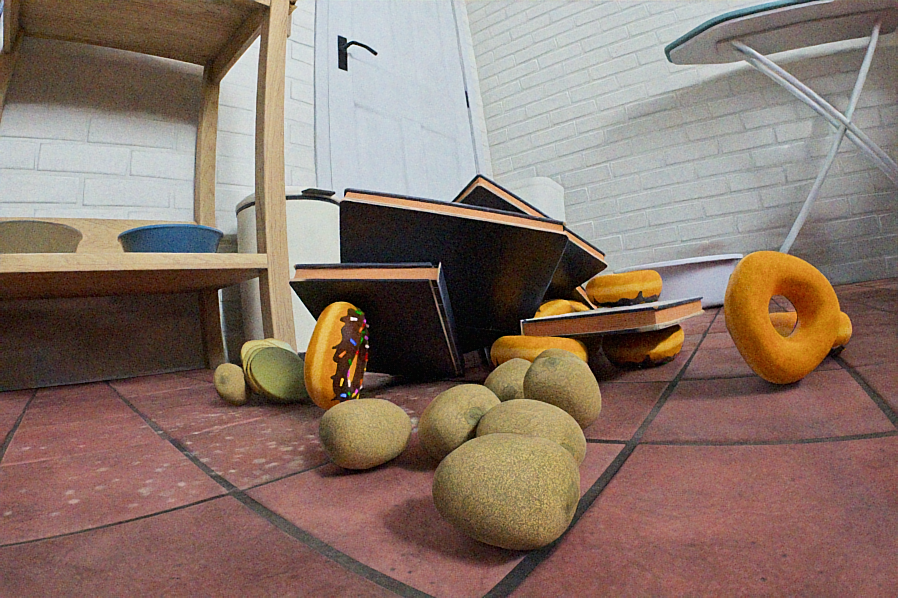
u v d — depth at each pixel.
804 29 0.865
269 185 0.639
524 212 0.425
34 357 0.578
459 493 0.121
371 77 1.404
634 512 0.138
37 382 0.576
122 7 0.589
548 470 0.119
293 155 1.132
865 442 0.124
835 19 0.766
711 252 1.352
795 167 1.121
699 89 1.323
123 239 0.564
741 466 0.150
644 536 0.120
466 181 1.779
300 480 0.210
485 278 0.392
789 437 0.161
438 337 0.420
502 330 0.446
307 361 0.325
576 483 0.125
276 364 0.439
